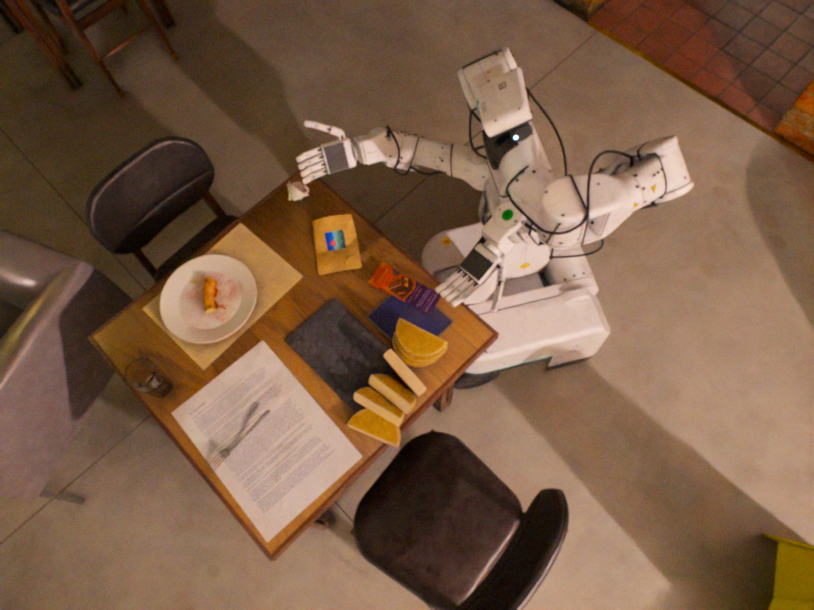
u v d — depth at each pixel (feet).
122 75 10.019
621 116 9.214
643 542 6.786
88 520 7.154
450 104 9.458
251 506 4.764
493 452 7.263
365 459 4.873
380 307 5.401
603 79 9.524
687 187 4.256
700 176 8.714
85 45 8.936
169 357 5.307
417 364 5.086
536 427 7.361
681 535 6.798
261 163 9.160
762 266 8.095
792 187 8.570
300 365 5.222
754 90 9.306
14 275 5.993
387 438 4.835
